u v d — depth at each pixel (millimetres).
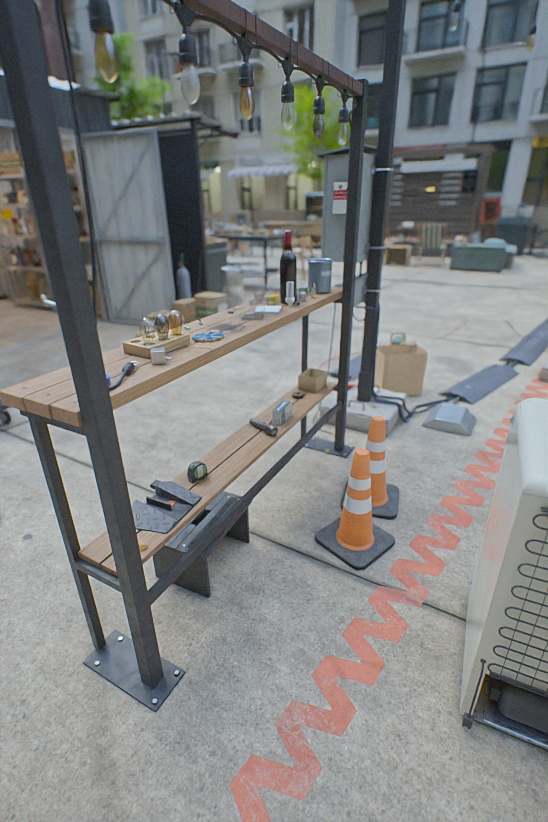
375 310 2672
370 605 1611
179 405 3245
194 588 1667
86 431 970
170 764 1163
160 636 1509
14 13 650
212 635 1509
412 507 2121
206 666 1408
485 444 2654
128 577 1136
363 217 2401
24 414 1086
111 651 1453
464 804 1076
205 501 1492
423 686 1339
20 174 5422
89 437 973
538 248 11333
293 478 2361
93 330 884
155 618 1575
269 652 1449
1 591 1698
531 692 1171
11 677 1386
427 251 11287
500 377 3558
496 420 2940
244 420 3002
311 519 2053
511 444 1224
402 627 1525
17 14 653
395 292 7114
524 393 3339
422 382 3293
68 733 1236
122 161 4637
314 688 1339
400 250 10063
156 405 3251
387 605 1609
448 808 1069
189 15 963
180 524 1388
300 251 8139
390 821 1049
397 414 2893
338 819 1054
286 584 1706
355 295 2543
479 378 3509
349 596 1649
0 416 3007
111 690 1344
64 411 966
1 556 1868
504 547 1010
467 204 11515
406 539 1921
